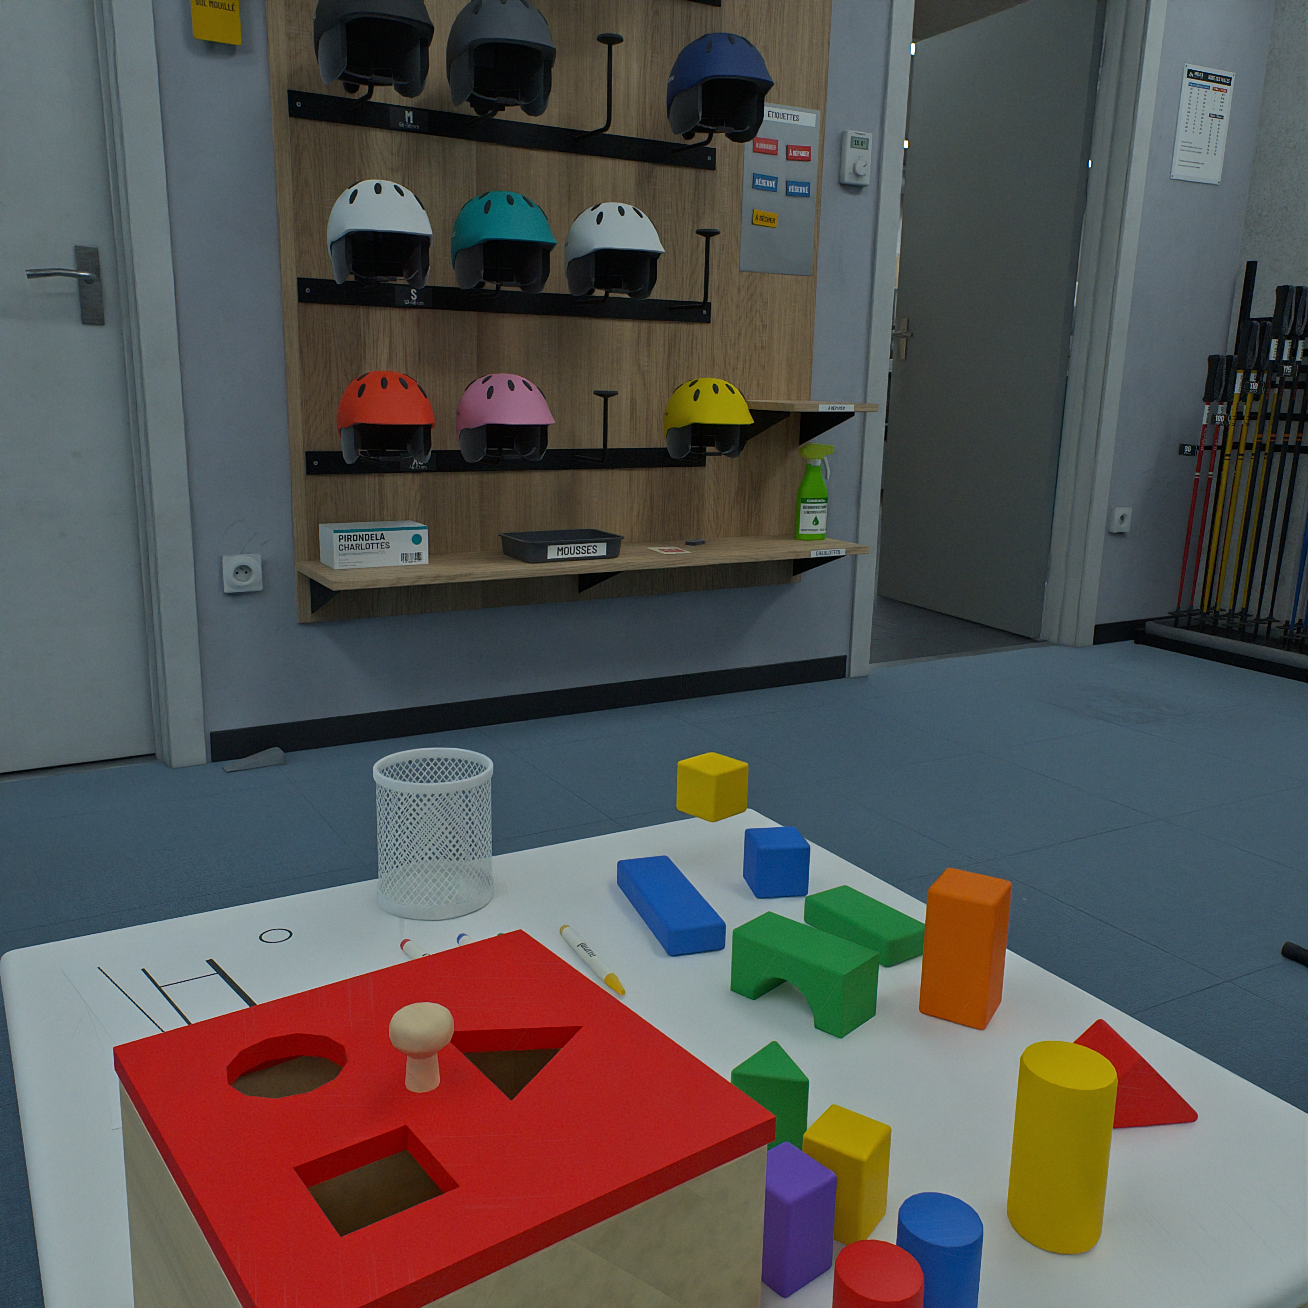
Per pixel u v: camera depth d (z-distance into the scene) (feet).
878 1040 2.291
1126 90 12.246
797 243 10.479
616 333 9.799
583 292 8.829
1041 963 6.155
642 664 10.648
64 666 8.597
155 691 8.841
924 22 22.934
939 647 13.271
